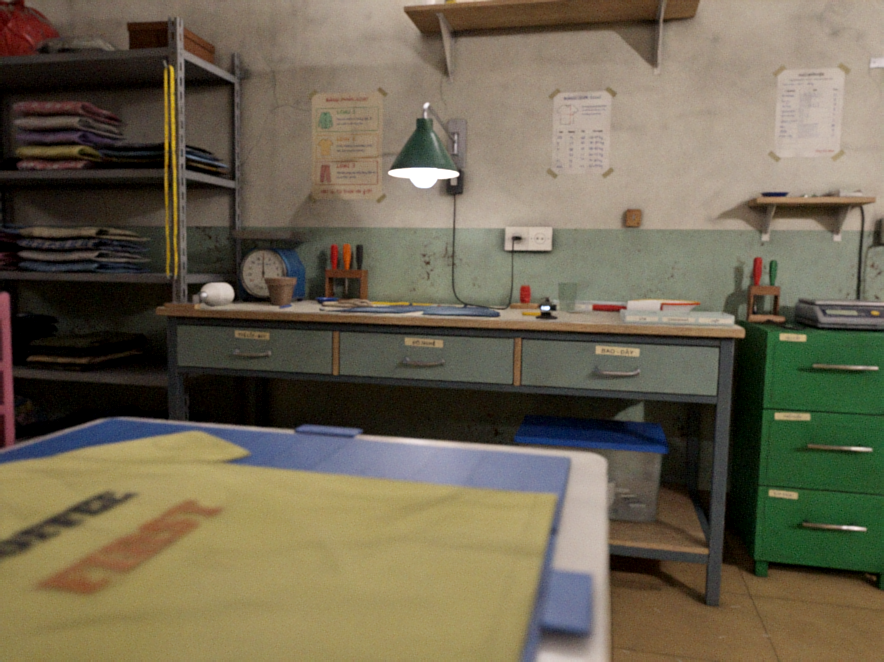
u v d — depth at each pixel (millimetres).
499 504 624
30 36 2763
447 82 2703
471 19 2552
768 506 2162
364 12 2757
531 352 2066
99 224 3105
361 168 2812
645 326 1960
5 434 971
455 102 2706
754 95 2468
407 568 488
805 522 2104
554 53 2608
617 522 2202
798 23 2418
